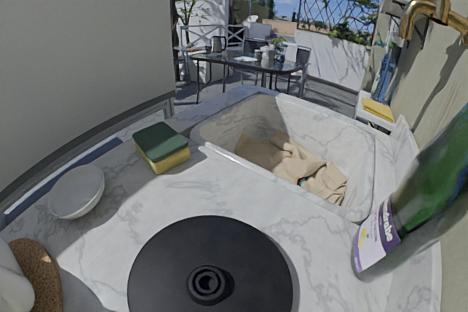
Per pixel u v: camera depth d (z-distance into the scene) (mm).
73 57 320
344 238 192
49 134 345
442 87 172
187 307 126
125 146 315
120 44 413
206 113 415
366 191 251
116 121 527
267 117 562
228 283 143
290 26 5267
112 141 1403
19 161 283
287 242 192
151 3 411
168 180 257
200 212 220
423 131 229
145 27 446
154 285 137
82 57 341
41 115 307
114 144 1371
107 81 437
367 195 243
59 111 349
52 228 174
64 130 381
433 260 92
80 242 170
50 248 152
